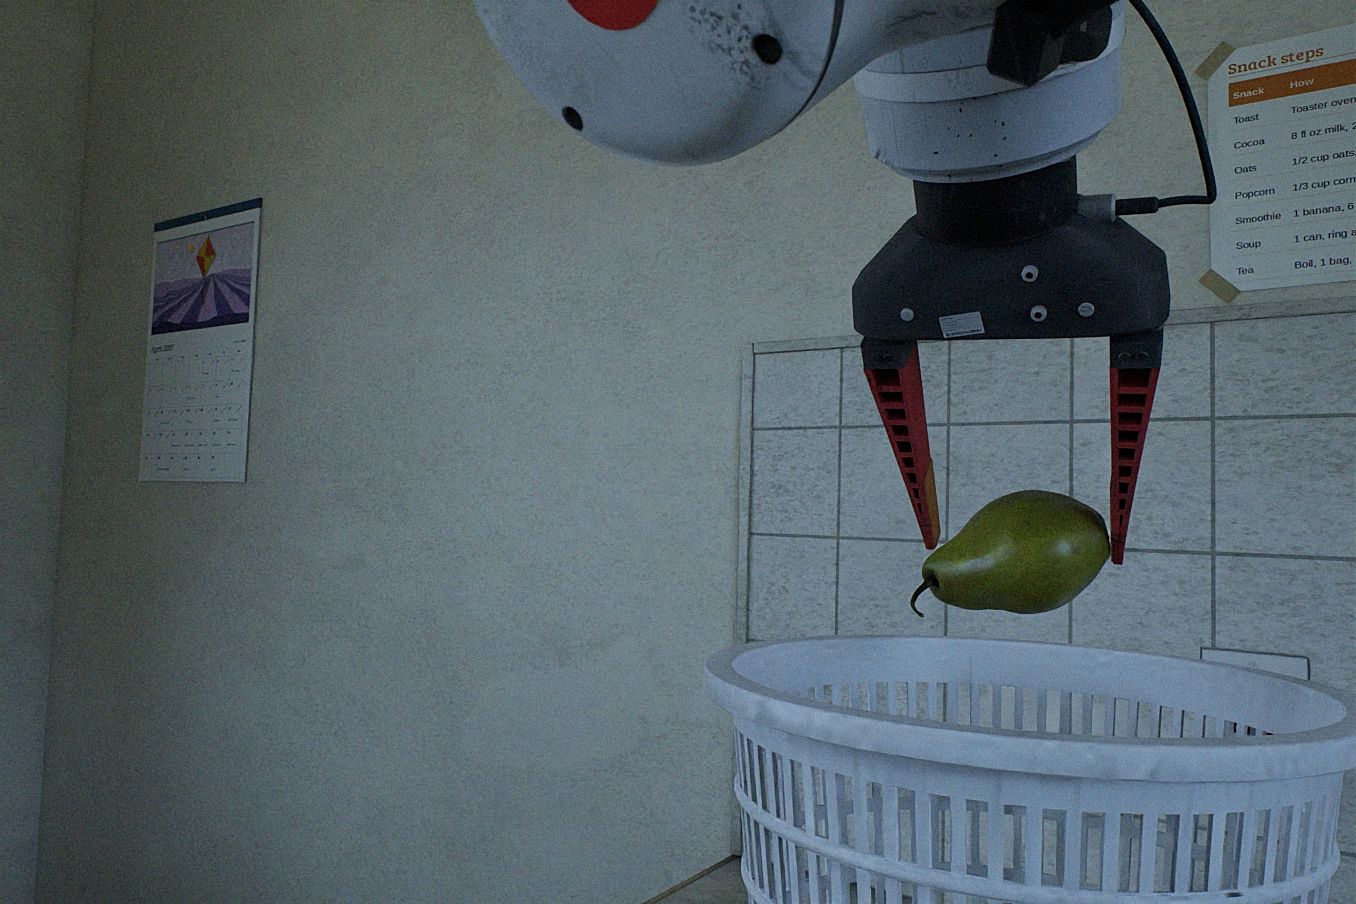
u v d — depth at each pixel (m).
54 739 1.775
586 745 1.124
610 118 0.227
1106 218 0.385
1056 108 0.339
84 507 1.772
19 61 1.771
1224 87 0.811
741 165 1.063
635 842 1.079
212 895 1.489
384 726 1.308
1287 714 0.482
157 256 1.687
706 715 1.041
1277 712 0.490
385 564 1.328
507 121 1.259
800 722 0.387
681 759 1.054
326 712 1.374
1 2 1.747
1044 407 0.870
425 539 1.290
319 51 1.483
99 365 1.777
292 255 1.486
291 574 1.437
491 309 1.252
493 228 1.260
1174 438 0.812
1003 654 0.613
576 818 1.125
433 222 1.322
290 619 1.431
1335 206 0.763
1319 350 0.761
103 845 1.664
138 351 1.707
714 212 1.078
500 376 1.236
